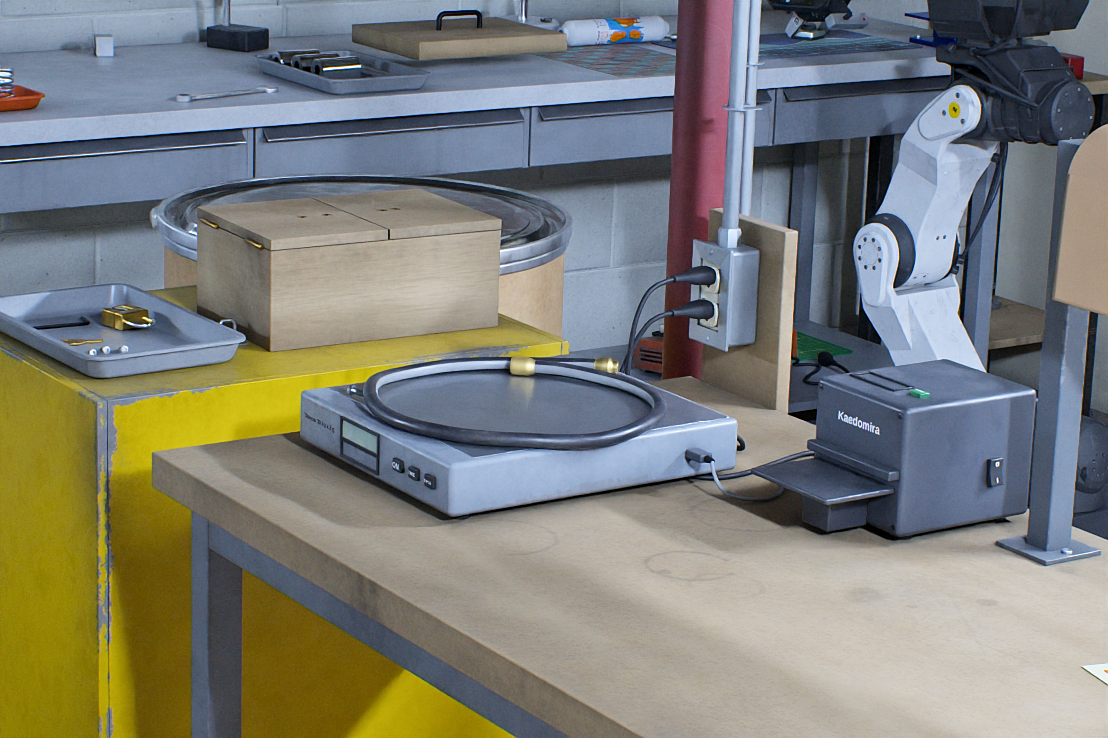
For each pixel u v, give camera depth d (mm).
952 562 2644
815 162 6366
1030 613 2513
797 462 2746
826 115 5580
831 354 6149
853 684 2329
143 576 3085
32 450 3168
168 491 2882
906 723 2250
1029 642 2440
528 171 6036
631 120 5323
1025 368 6733
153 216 3911
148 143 4768
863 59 5597
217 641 2920
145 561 3082
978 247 5898
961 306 6219
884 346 6244
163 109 4772
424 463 2723
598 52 5564
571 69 5347
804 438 3033
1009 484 2744
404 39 5215
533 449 2737
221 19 5555
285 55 5154
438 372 2986
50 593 3171
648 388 2907
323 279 3245
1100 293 2505
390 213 3362
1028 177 6651
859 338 6307
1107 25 6381
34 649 3229
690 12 3216
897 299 5350
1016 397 2722
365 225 3292
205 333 3239
